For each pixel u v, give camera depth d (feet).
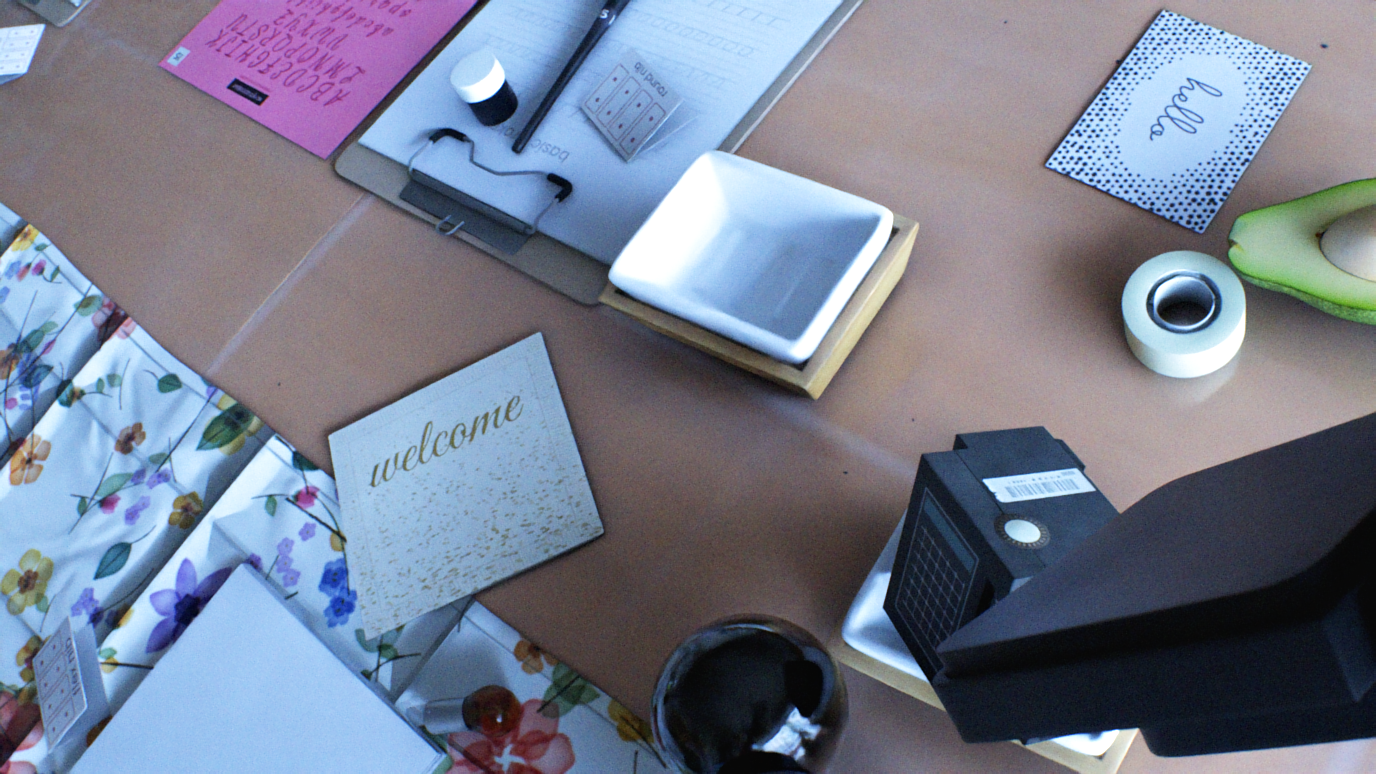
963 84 2.299
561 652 1.951
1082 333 1.966
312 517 2.223
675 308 2.021
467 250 2.451
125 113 3.102
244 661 2.086
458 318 2.368
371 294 2.470
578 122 2.514
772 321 2.053
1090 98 2.197
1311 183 1.974
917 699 1.749
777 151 2.345
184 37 3.197
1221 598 0.232
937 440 1.948
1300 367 1.822
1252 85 2.103
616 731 1.850
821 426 2.021
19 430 2.601
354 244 2.560
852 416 2.014
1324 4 2.152
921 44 2.380
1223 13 2.209
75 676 2.139
